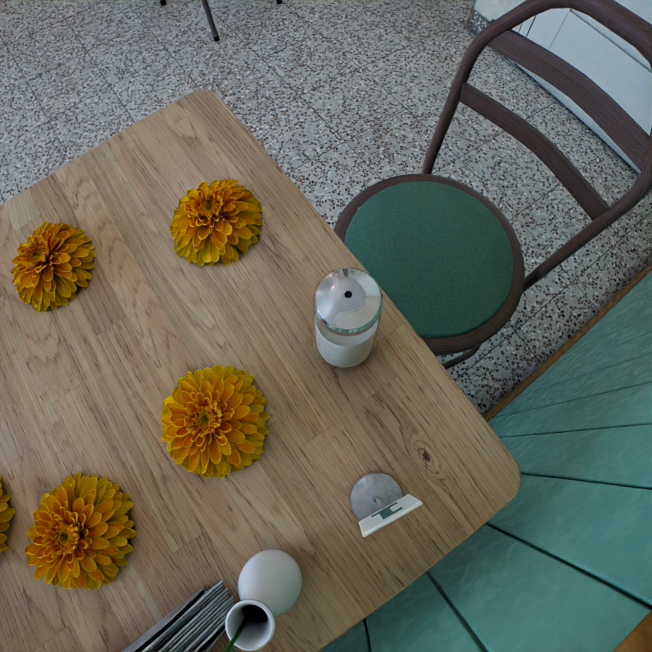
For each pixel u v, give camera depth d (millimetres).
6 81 1559
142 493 382
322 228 470
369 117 1452
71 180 498
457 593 354
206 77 1532
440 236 767
